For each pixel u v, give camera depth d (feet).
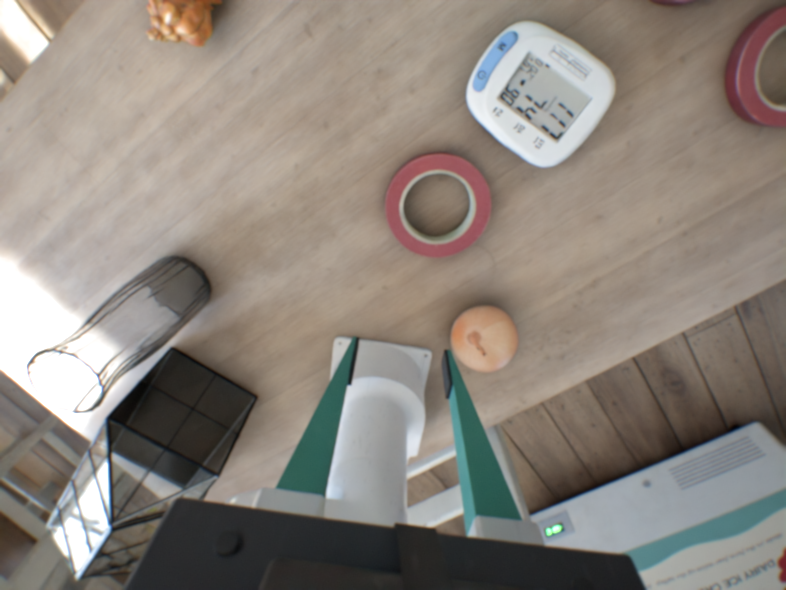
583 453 5.245
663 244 1.564
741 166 1.434
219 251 1.660
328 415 0.572
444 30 1.311
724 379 4.695
